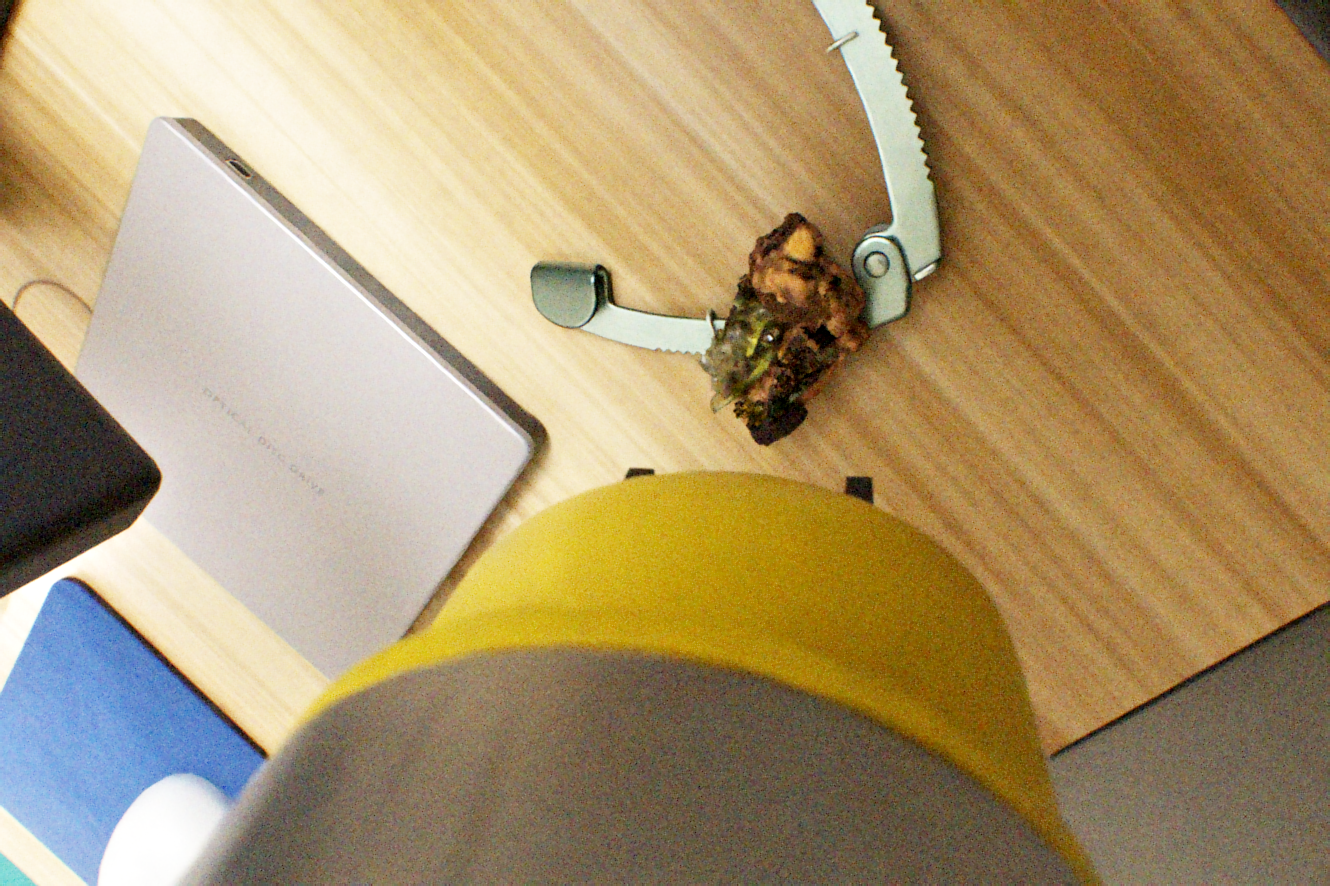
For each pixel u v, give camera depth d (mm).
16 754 437
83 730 409
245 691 365
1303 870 701
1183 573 226
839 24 192
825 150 213
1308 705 811
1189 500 218
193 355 283
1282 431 206
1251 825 767
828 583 89
